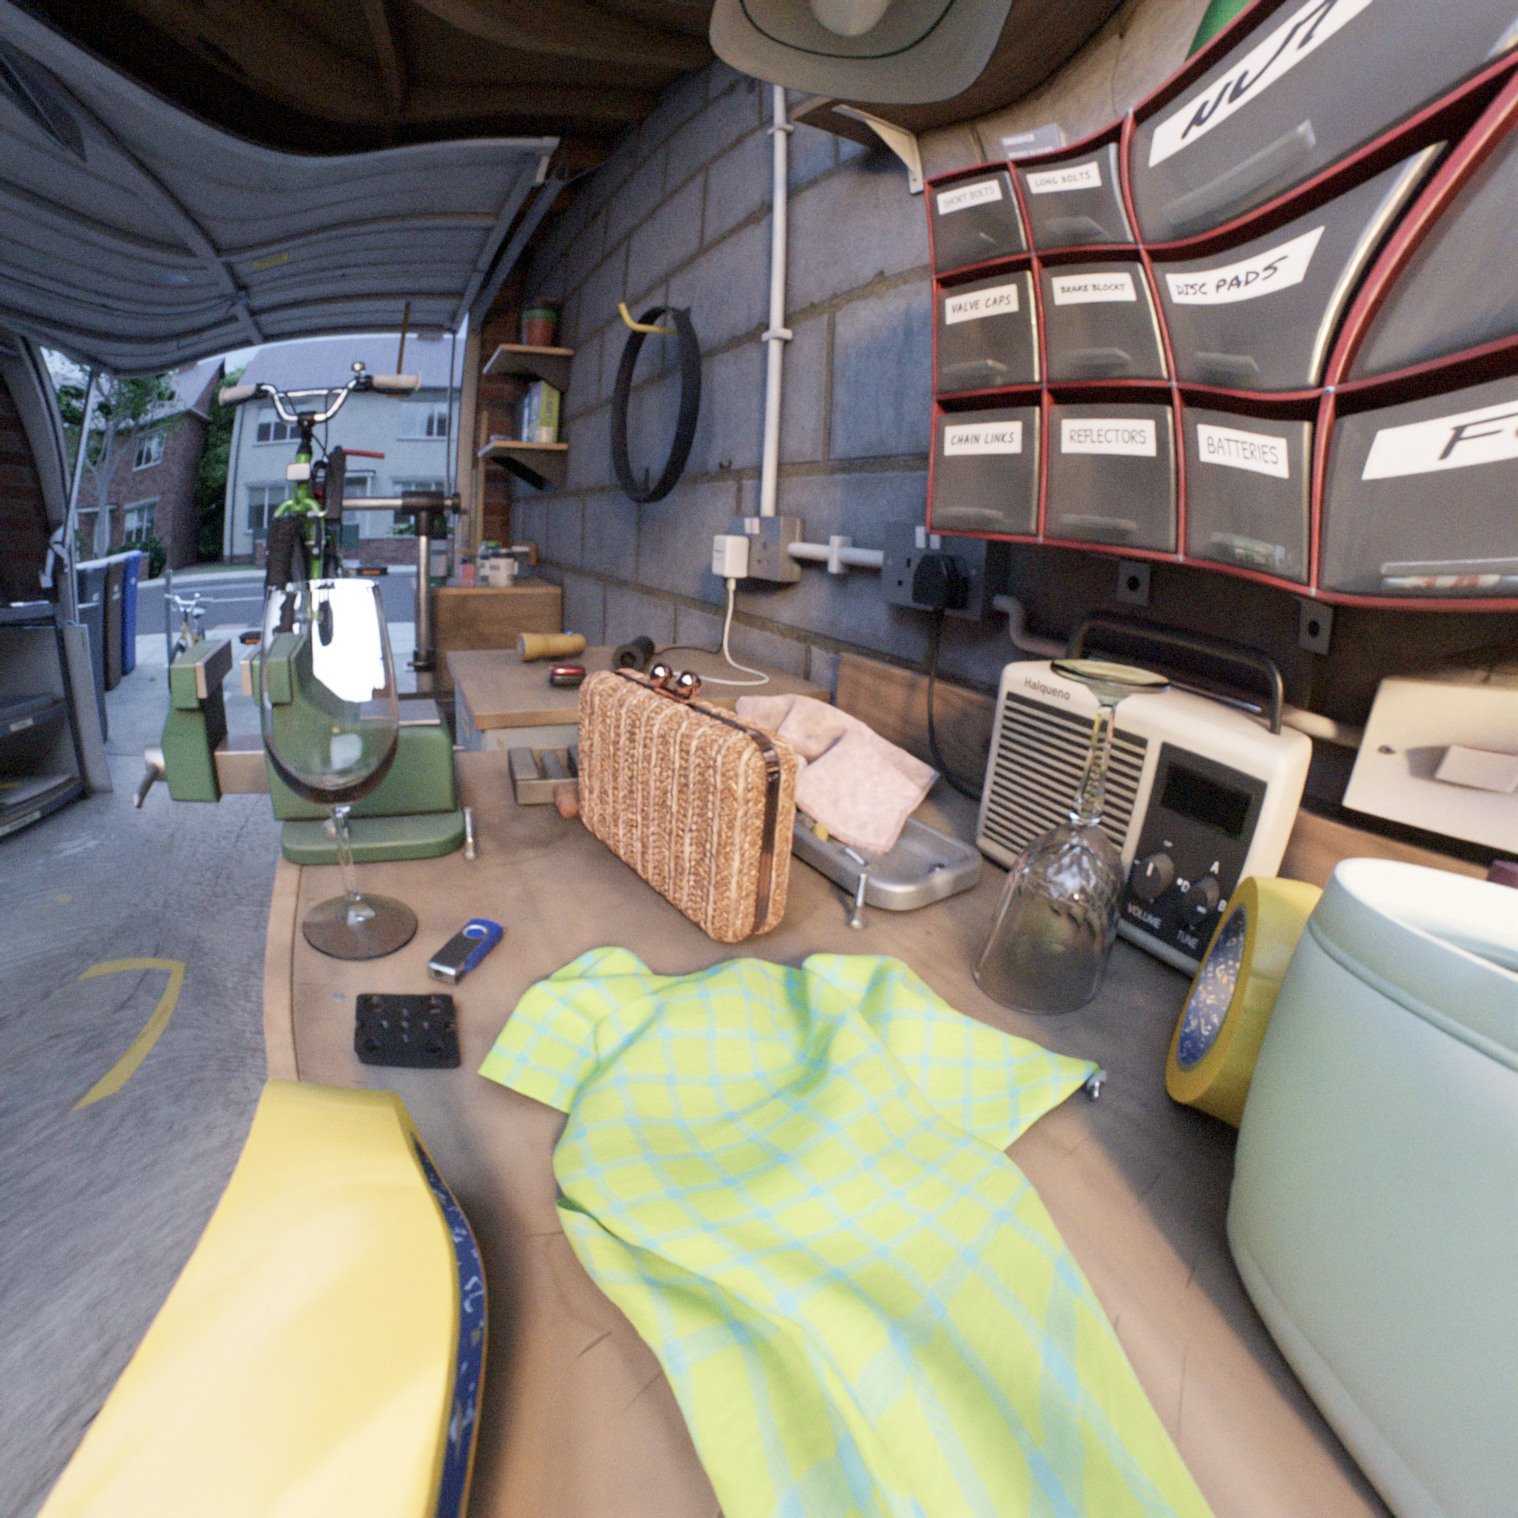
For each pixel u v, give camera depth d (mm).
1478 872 234
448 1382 67
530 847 468
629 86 1368
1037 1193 157
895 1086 218
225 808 2264
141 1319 625
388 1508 61
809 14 249
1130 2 360
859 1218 152
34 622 1716
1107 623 405
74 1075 860
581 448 1896
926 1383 103
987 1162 171
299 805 425
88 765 1899
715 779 348
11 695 1701
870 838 486
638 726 411
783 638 976
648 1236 143
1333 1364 119
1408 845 247
